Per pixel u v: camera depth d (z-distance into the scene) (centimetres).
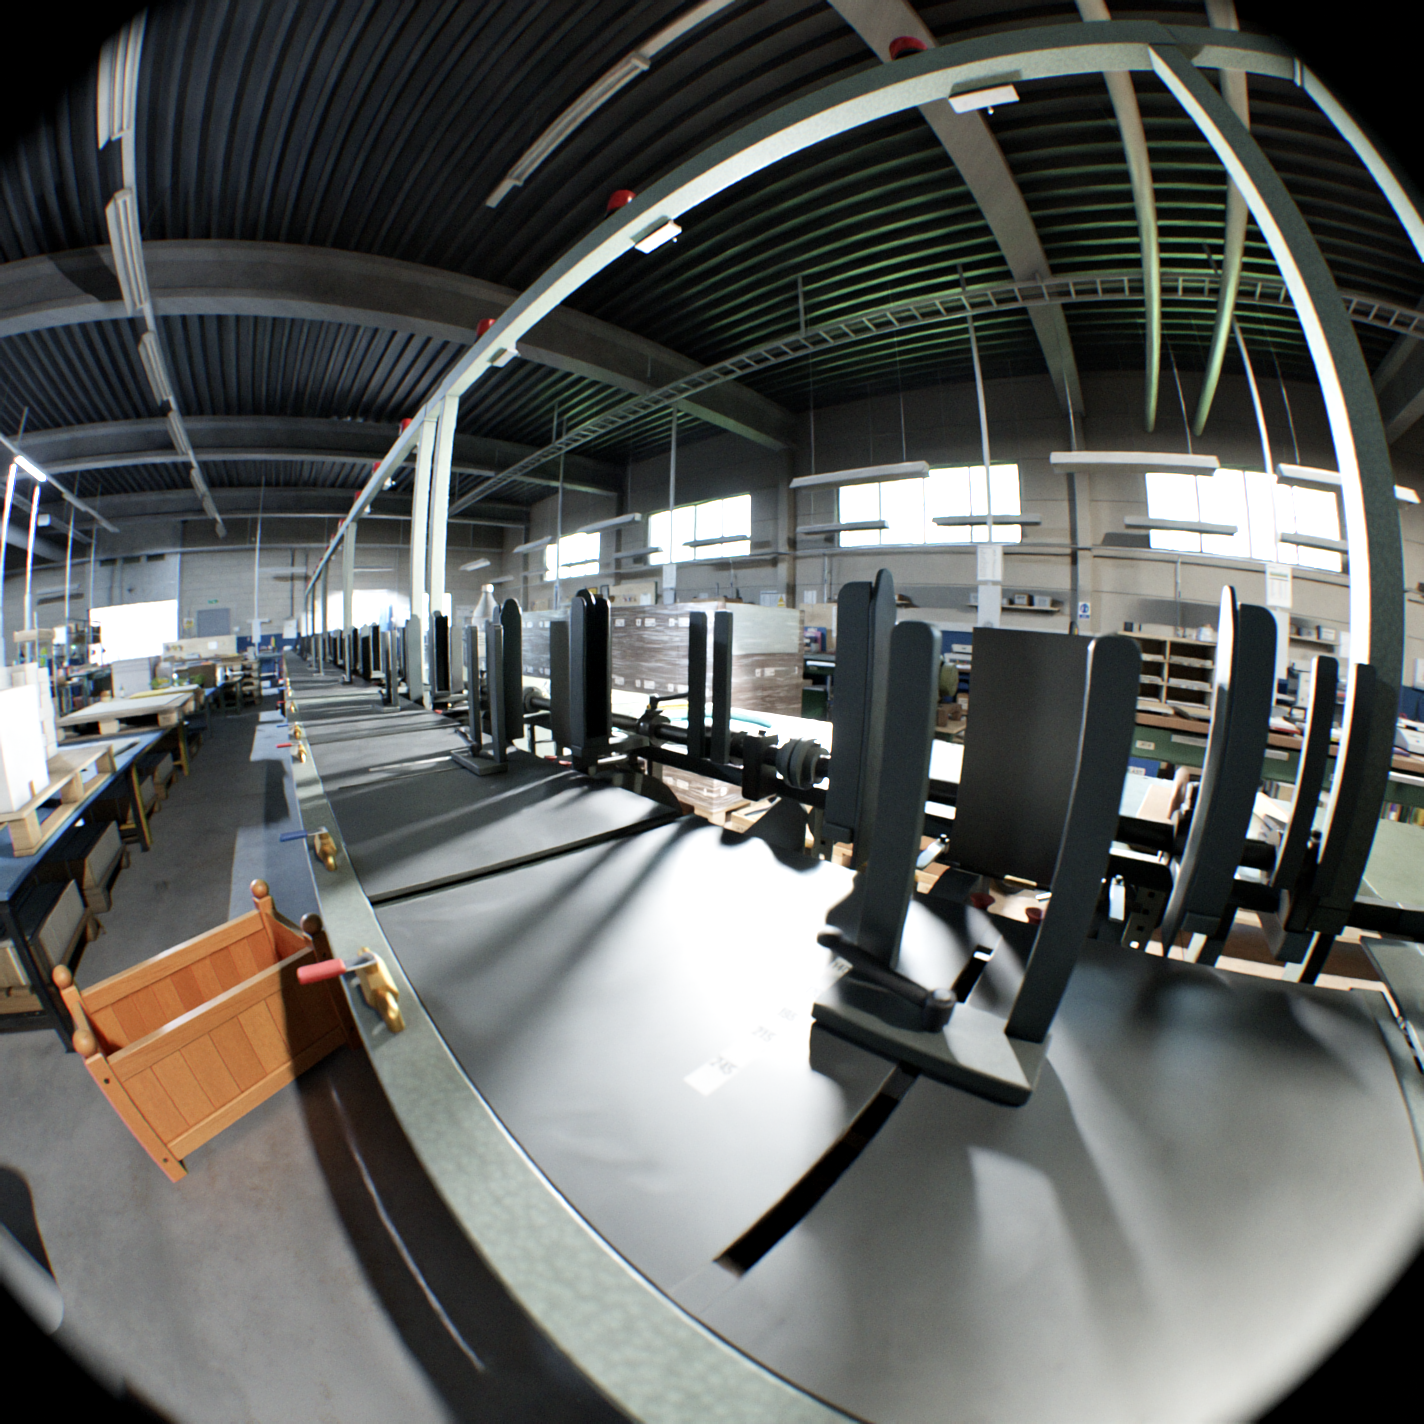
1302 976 34.0
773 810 109.2
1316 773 19.0
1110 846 15.8
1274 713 185.8
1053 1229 8.8
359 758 69.8
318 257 261.0
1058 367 386.0
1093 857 16.3
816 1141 15.6
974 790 38.9
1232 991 16.9
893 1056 20.0
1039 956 17.9
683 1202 12.9
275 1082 74.9
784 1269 9.9
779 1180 13.8
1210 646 145.7
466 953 27.5
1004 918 31.2
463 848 42.4
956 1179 12.5
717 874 40.3
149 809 199.7
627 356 550.6
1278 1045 11.3
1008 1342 5.1
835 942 23.6
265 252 220.4
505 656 82.5
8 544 408.2
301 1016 88.4
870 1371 5.5
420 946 27.4
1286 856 20.9
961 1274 8.4
